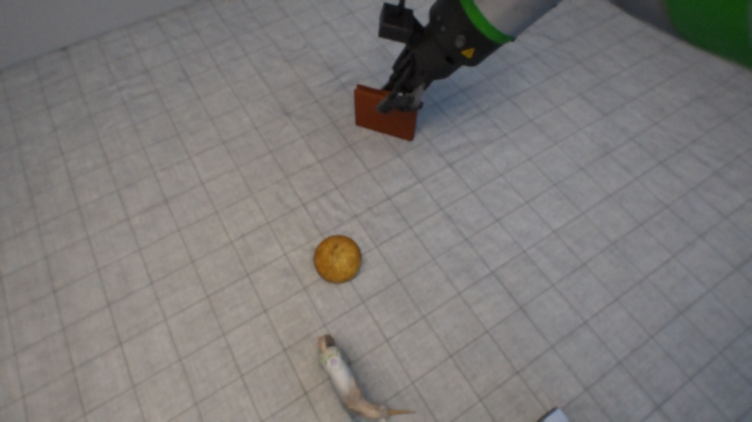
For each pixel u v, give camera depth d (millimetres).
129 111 746
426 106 750
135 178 675
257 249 612
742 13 106
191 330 555
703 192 659
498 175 676
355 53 819
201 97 762
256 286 585
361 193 660
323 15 876
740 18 108
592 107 748
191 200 654
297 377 526
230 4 895
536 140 711
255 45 831
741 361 534
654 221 634
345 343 546
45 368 532
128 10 839
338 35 845
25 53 799
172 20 869
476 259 604
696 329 554
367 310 568
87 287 584
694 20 125
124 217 639
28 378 526
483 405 509
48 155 698
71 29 810
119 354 540
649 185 666
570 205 648
